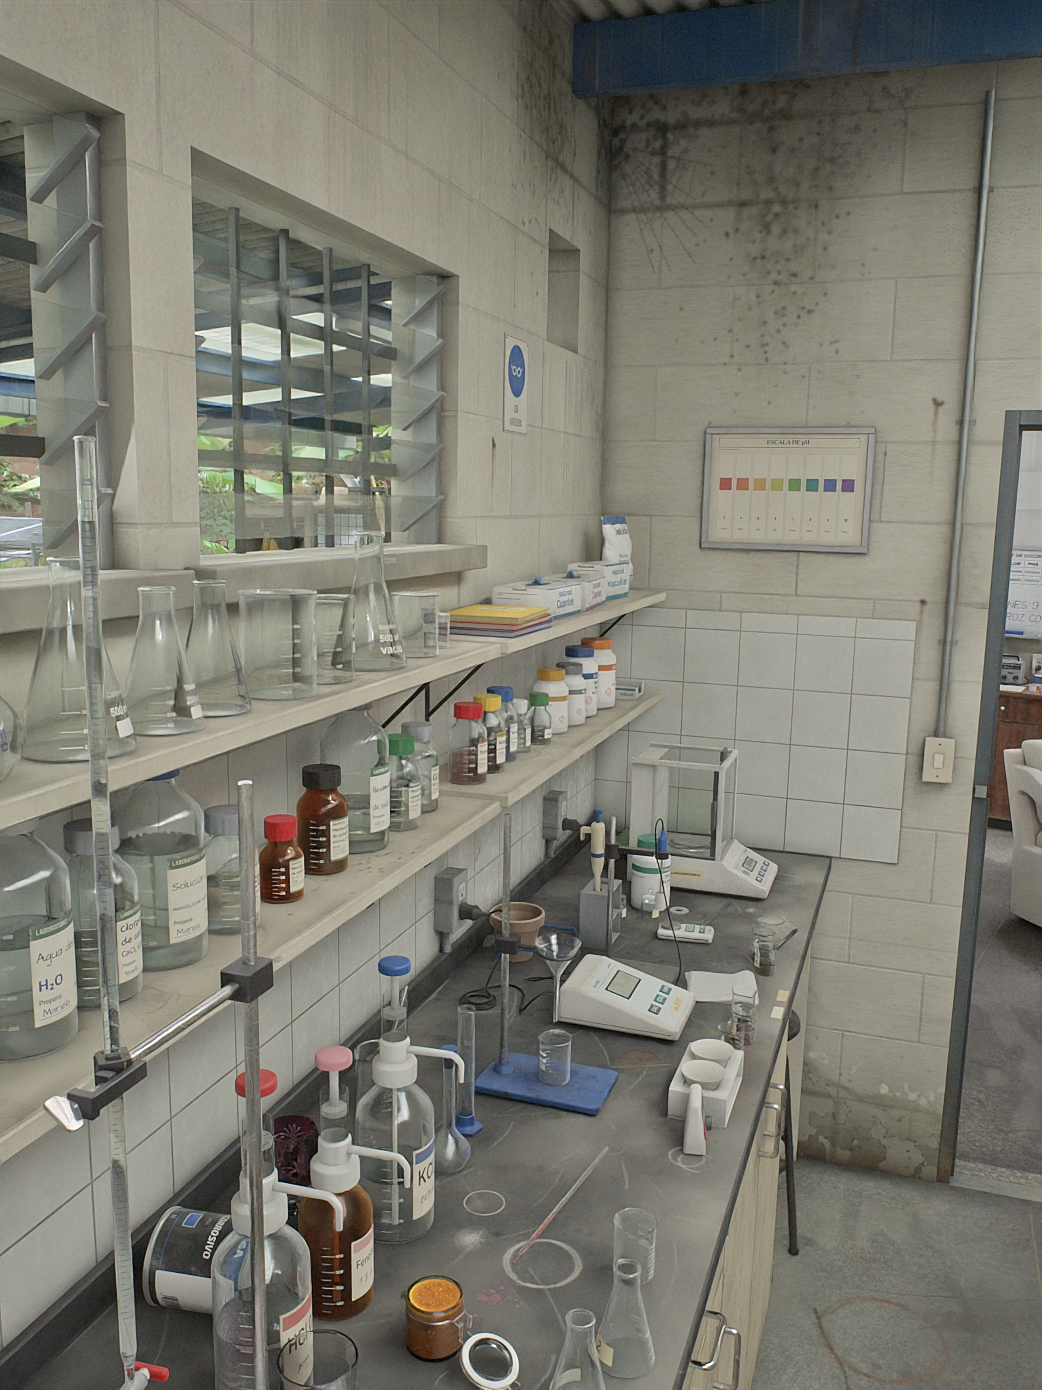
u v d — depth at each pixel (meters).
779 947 2.460
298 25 1.566
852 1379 2.443
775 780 3.141
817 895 2.809
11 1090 0.987
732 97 2.909
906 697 2.992
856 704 3.037
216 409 6.192
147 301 1.315
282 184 1.560
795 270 2.924
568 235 2.737
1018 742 6.529
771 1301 2.683
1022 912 5.121
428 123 1.973
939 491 2.893
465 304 2.185
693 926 2.525
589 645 2.837
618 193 3.040
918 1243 2.903
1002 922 5.183
